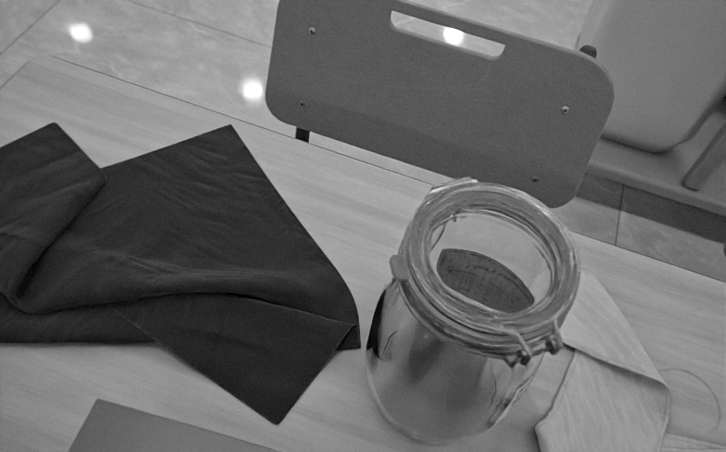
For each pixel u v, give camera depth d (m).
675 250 1.572
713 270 1.549
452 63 0.687
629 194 1.662
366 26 0.690
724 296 0.573
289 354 0.492
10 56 1.704
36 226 0.515
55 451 0.439
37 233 0.510
